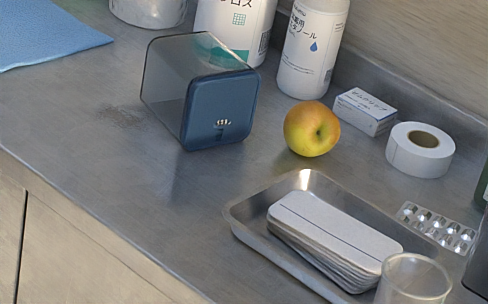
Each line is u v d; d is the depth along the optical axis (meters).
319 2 1.470
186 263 1.212
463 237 1.348
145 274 1.224
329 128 1.403
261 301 1.183
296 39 1.505
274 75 1.594
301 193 1.302
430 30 1.499
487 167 1.388
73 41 1.555
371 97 1.535
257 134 1.455
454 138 1.503
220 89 1.364
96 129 1.394
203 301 1.175
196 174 1.354
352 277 1.213
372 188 1.401
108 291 1.312
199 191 1.327
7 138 1.342
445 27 1.483
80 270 1.335
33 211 1.360
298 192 1.303
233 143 1.427
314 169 1.356
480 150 1.482
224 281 1.199
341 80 1.597
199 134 1.385
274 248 1.213
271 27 1.583
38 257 1.383
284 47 1.534
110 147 1.368
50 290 1.388
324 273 1.234
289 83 1.537
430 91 1.512
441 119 1.507
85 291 1.341
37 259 1.386
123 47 1.579
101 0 1.685
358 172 1.426
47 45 1.534
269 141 1.447
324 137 1.405
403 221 1.301
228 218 1.242
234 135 1.420
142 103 1.465
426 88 1.517
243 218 1.285
